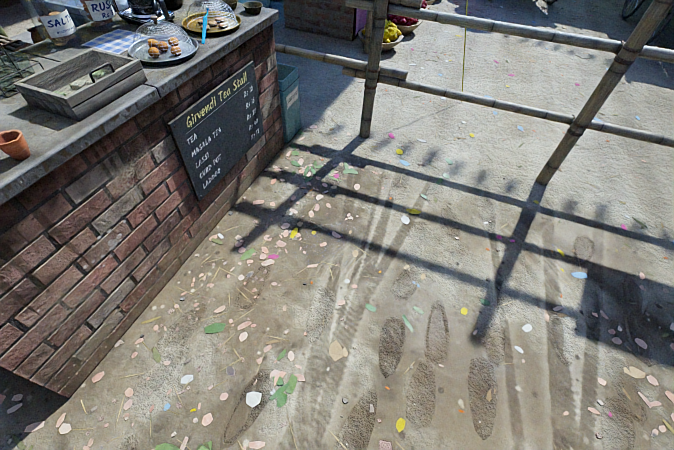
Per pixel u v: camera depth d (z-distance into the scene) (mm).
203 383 1368
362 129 2468
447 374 1424
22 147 905
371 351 1477
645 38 1548
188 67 1322
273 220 1953
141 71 1201
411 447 1249
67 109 1032
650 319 1624
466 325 1571
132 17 1540
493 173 2300
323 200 2073
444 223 1984
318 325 1545
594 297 1693
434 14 1860
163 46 1367
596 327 1587
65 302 1166
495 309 1631
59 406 1296
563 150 2033
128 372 1385
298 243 1850
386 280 1718
